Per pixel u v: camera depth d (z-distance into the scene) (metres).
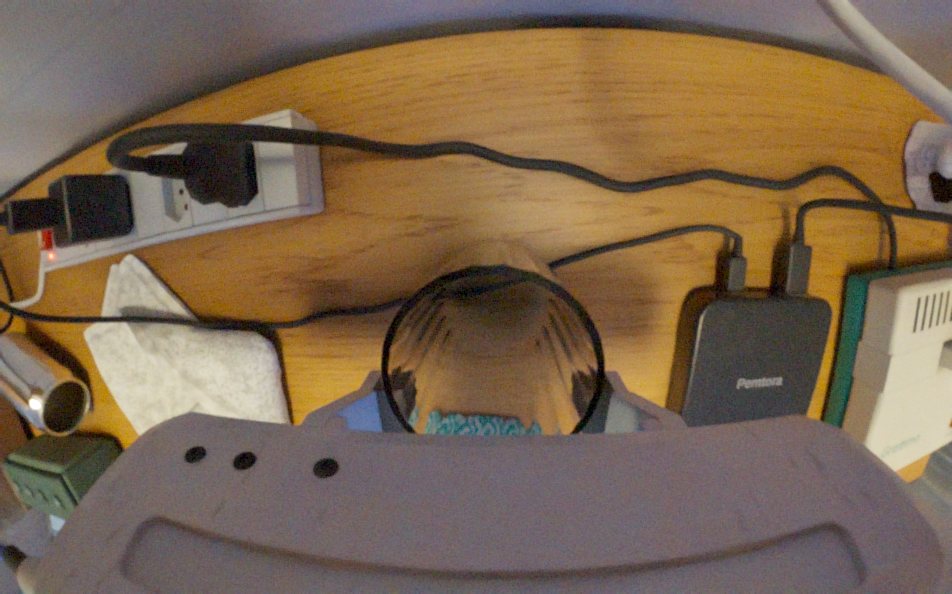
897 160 0.166
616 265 0.197
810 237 0.186
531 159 0.180
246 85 0.177
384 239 0.198
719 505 0.061
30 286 0.219
